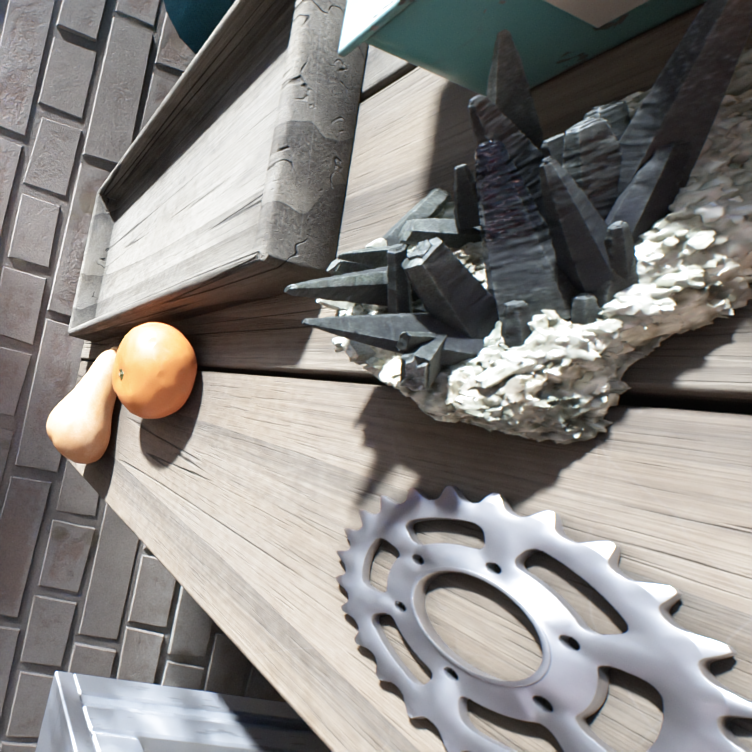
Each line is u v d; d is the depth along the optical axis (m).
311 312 0.167
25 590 0.557
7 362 0.541
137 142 0.357
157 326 0.241
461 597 0.102
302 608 0.142
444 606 0.105
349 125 0.165
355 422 0.139
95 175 0.550
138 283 0.346
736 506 0.069
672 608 0.073
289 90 0.163
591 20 0.091
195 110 0.304
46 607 0.560
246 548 0.173
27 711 0.561
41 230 0.543
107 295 0.424
